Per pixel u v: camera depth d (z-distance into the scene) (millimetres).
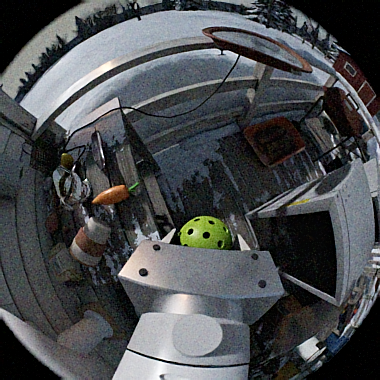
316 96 825
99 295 464
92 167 378
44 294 199
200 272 84
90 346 143
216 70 751
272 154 1050
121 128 393
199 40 301
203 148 1187
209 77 782
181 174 1161
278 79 582
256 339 709
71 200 290
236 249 143
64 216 360
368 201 176
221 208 1085
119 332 258
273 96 971
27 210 275
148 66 688
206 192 1117
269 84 635
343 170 304
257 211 828
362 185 196
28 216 274
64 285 313
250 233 1024
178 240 165
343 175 264
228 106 996
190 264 91
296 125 1043
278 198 854
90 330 196
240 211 1064
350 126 375
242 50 194
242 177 1111
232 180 1113
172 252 103
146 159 926
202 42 294
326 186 331
